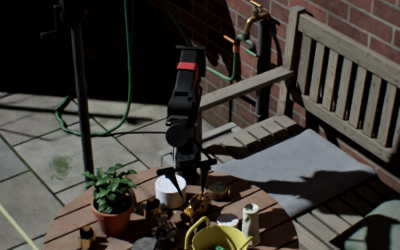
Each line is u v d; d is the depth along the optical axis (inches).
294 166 124.55
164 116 168.03
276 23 137.81
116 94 175.17
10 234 138.27
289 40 131.31
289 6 133.49
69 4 108.71
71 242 93.84
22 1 205.00
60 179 150.86
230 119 159.31
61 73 182.70
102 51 177.91
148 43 176.52
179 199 98.25
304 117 139.89
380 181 121.52
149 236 92.98
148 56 178.40
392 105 117.26
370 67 118.66
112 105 171.61
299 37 130.91
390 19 115.64
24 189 148.48
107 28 181.28
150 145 159.68
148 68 180.03
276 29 138.35
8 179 151.10
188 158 90.13
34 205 144.71
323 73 131.96
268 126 133.79
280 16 136.30
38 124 165.95
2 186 149.20
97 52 177.37
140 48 180.23
